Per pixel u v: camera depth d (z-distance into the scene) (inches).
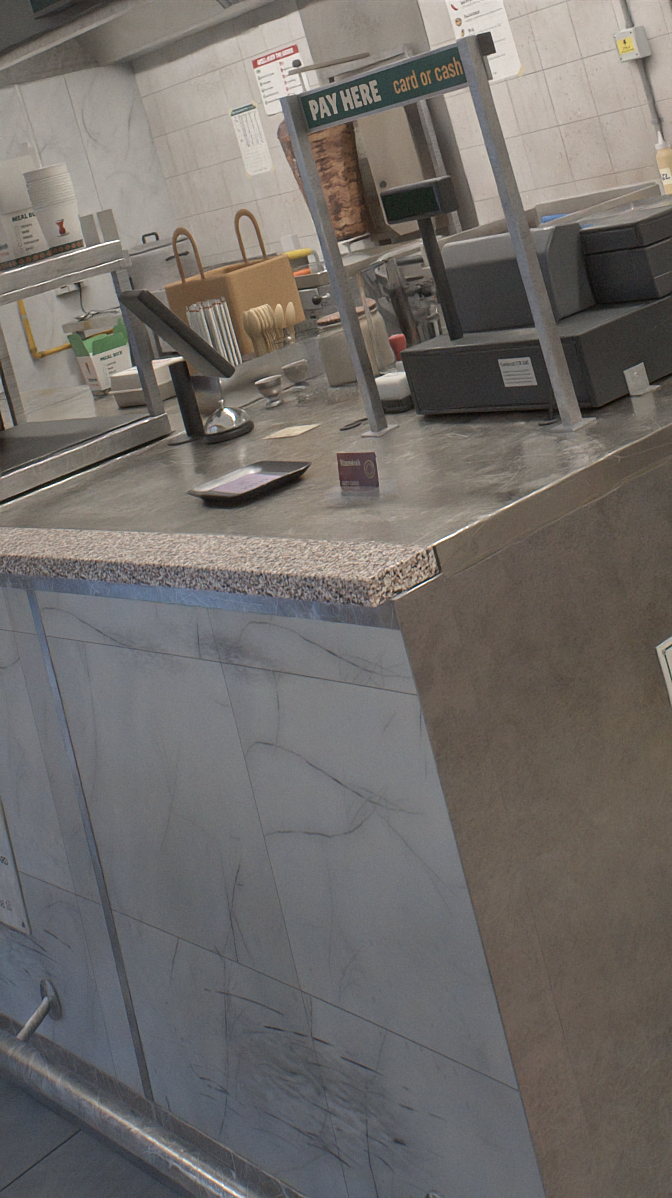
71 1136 101.76
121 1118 87.45
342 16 245.58
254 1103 83.35
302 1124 79.93
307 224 265.19
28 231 119.78
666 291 89.01
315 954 76.00
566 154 215.36
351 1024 74.70
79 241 117.14
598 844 70.26
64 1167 98.92
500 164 81.51
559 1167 66.09
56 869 97.18
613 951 69.85
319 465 90.50
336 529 74.53
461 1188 70.29
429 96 85.78
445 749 65.73
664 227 89.77
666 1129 70.10
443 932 67.60
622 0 200.50
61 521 96.33
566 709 70.35
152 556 80.06
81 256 115.31
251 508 84.39
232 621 75.89
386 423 95.15
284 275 134.13
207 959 84.47
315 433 100.99
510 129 222.59
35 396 171.37
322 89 92.94
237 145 275.91
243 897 80.30
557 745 69.73
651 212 90.86
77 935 96.55
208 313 121.53
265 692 74.87
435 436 89.37
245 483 90.12
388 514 74.53
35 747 96.26
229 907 81.61
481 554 68.69
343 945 73.93
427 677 65.72
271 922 78.62
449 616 66.87
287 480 87.65
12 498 109.85
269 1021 80.60
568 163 215.35
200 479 96.68
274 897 77.94
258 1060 82.21
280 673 73.50
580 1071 67.84
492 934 65.78
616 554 73.61
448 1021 68.61
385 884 70.27
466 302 96.87
